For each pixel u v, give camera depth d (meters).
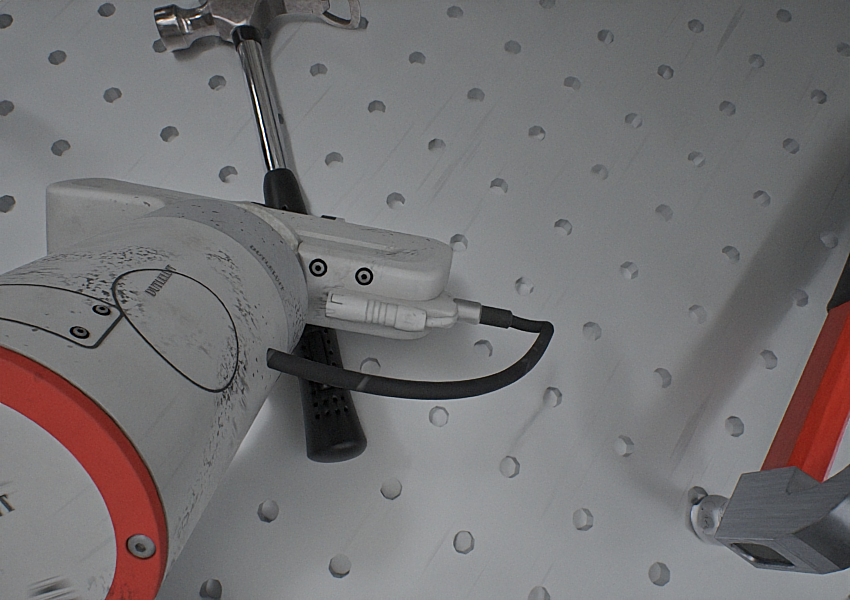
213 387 0.143
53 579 0.116
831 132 0.426
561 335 0.376
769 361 0.385
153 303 0.140
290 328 0.212
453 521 0.343
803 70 0.440
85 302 0.126
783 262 0.396
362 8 0.439
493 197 0.401
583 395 0.366
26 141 0.399
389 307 0.253
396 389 0.184
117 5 0.431
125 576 0.115
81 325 0.119
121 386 0.114
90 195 0.258
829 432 0.299
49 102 0.408
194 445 0.129
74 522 0.111
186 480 0.124
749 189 0.410
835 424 0.301
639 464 0.356
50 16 0.427
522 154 0.411
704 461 0.358
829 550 0.252
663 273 0.391
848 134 0.426
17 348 0.105
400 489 0.359
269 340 0.186
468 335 0.374
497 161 0.409
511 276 0.386
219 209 0.217
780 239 0.401
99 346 0.117
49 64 0.416
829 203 0.410
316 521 0.341
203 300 0.157
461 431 0.358
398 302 0.262
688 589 0.338
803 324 0.385
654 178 0.410
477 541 0.341
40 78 0.412
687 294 0.387
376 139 0.410
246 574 0.332
